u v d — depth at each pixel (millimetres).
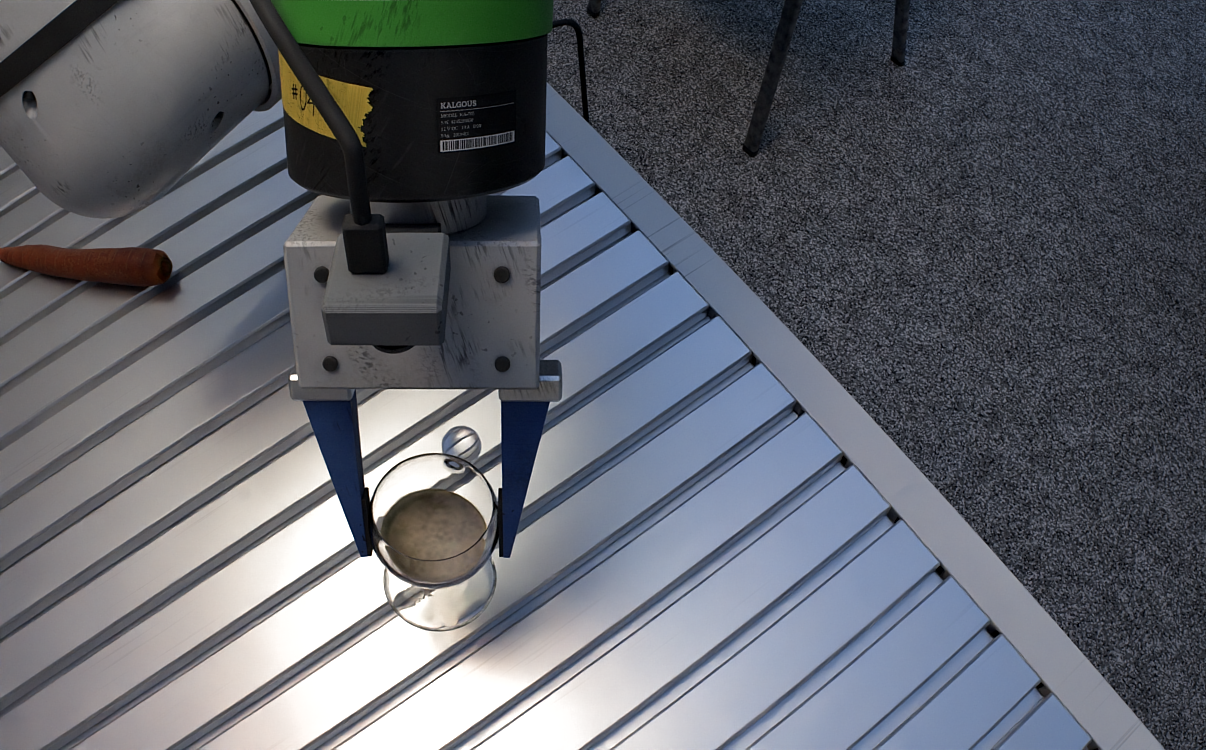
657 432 571
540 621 505
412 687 501
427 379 359
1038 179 1635
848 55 1814
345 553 535
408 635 504
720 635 495
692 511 532
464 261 338
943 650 482
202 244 650
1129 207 1595
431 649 500
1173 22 1851
